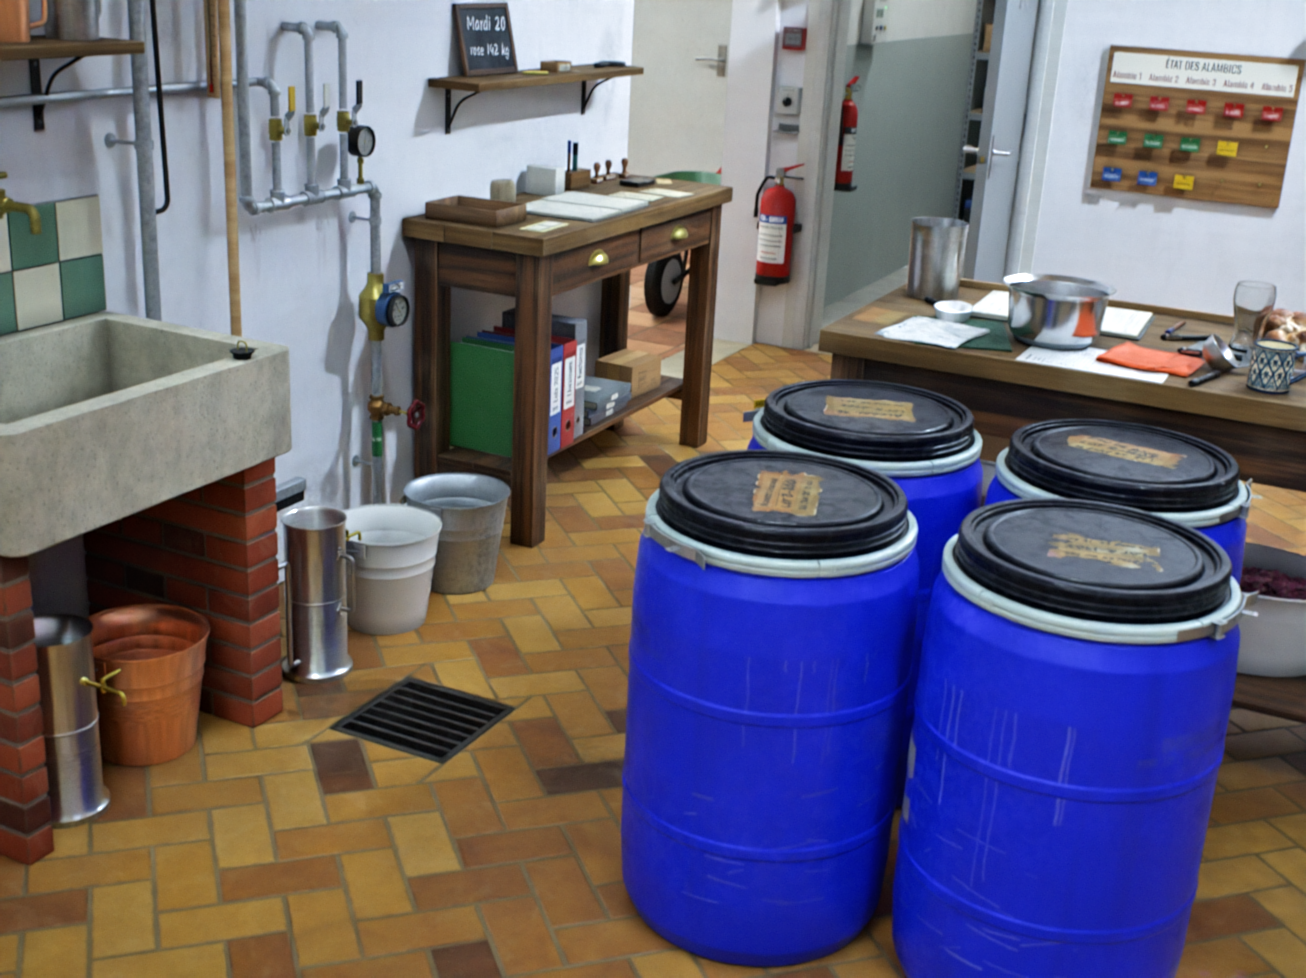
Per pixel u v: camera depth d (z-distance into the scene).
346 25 3.937
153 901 2.772
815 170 6.570
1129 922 2.409
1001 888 2.417
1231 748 3.531
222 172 3.633
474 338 4.557
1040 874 2.382
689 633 2.500
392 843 2.988
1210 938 2.834
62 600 3.437
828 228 6.809
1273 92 5.702
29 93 3.091
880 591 2.485
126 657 3.341
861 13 7.338
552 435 4.566
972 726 2.385
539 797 3.175
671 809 2.617
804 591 2.434
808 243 6.675
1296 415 3.003
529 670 3.721
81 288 3.296
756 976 2.660
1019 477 2.884
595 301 5.458
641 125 9.090
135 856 2.899
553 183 4.783
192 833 2.982
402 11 4.135
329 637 3.582
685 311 7.430
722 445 5.474
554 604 4.093
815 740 2.513
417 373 4.461
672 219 4.885
